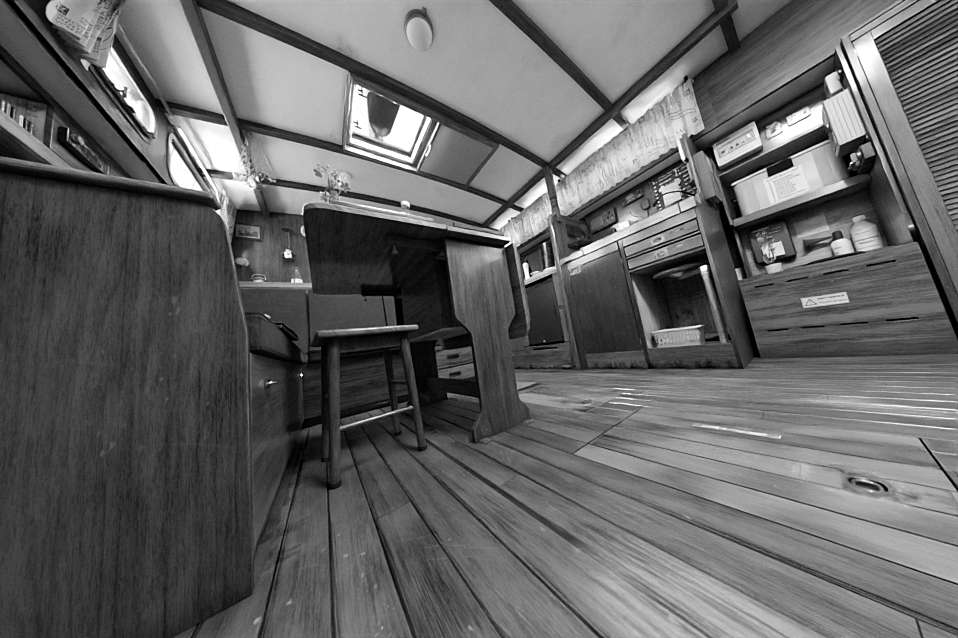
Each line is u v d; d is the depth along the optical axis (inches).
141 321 13.26
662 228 55.57
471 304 33.80
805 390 30.90
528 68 57.01
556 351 83.36
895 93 39.94
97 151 41.43
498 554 13.84
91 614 10.89
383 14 44.42
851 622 8.77
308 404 53.49
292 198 85.74
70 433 11.44
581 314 73.84
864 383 30.24
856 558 10.81
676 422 27.44
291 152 68.08
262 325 17.55
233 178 64.19
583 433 28.27
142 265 13.66
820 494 14.58
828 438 20.12
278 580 14.37
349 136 66.66
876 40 41.22
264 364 19.79
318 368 55.77
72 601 10.70
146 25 39.65
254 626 11.90
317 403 54.43
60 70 32.16
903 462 16.13
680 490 16.76
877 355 41.23
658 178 74.57
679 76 61.64
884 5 41.26
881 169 42.38
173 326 13.88
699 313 68.52
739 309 55.17
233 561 13.49
